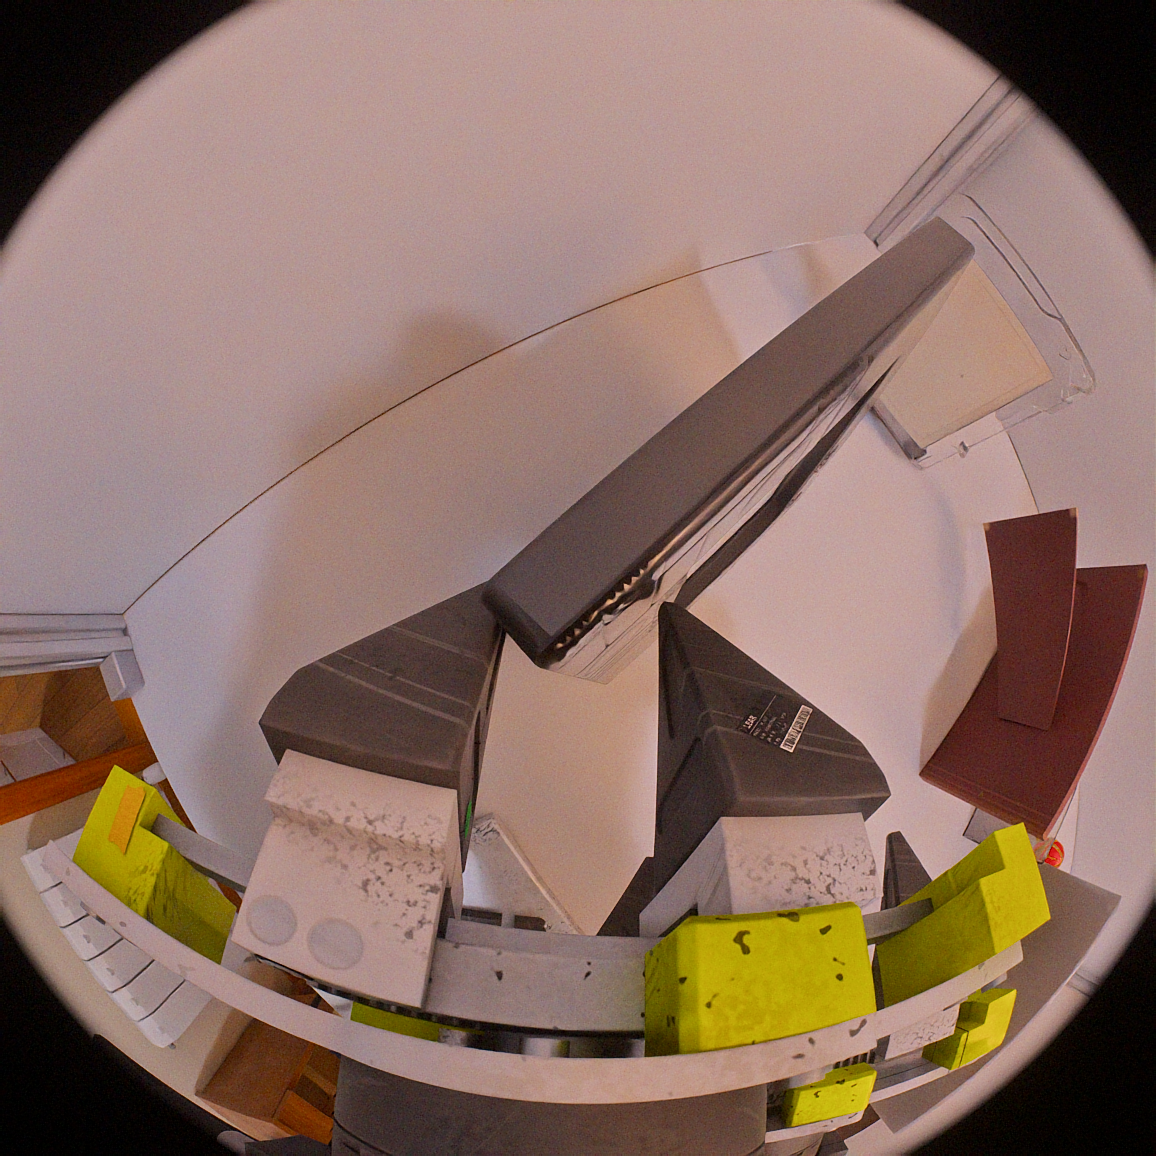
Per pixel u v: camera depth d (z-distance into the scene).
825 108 0.140
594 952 0.055
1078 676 0.198
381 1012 0.053
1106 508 0.224
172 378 0.143
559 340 0.298
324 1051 0.781
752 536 0.257
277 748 0.055
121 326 0.098
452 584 0.289
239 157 0.075
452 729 0.059
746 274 0.308
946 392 0.229
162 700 0.274
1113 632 0.178
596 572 0.075
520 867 0.269
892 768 0.297
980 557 0.309
